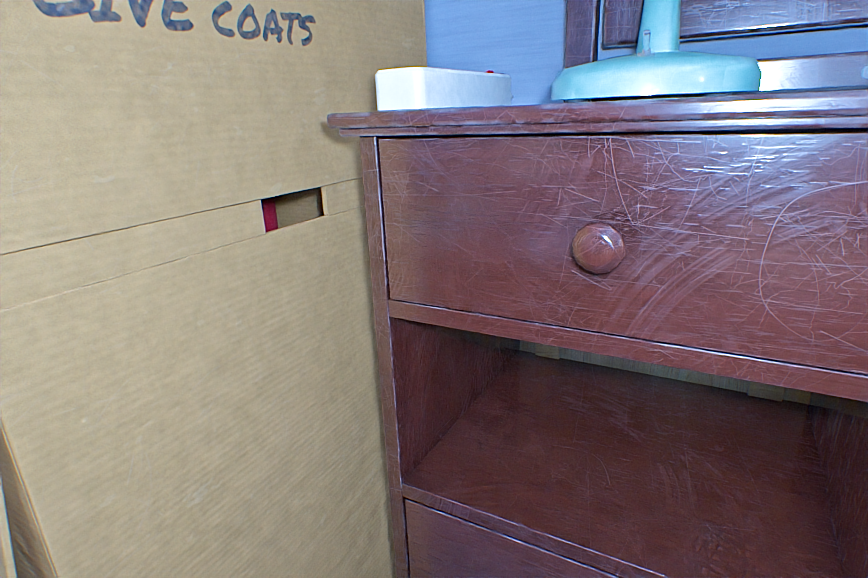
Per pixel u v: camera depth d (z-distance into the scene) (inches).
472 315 18.43
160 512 18.71
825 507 20.52
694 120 12.92
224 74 18.78
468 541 21.96
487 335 29.55
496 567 21.62
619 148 14.43
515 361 33.34
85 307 15.61
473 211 17.19
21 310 14.18
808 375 13.86
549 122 14.43
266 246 21.51
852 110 11.21
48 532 15.49
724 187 13.49
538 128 14.81
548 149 15.38
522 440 25.44
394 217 18.78
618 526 20.04
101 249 15.81
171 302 18.06
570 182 15.37
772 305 13.78
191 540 20.05
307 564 26.51
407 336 21.75
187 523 19.79
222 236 19.56
